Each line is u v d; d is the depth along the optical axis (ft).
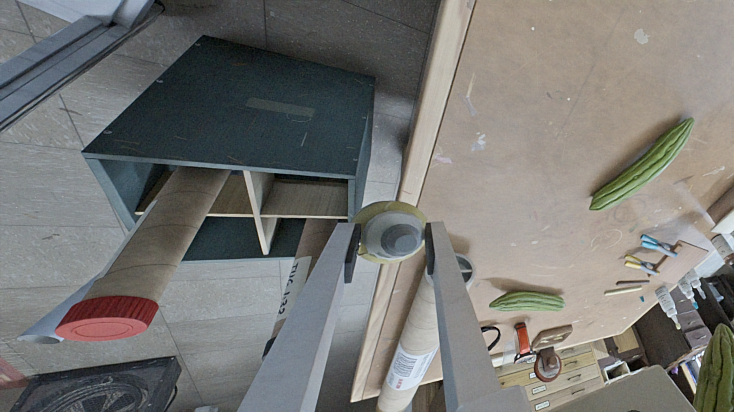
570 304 2.356
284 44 2.444
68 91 2.173
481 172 1.103
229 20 2.234
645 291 2.864
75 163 2.461
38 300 3.091
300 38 2.456
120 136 1.561
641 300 2.907
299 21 2.383
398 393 1.797
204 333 4.249
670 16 0.956
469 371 0.264
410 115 3.230
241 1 2.191
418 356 1.543
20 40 1.941
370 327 1.523
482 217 1.273
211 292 3.821
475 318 0.323
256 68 2.257
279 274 4.034
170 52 2.232
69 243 2.842
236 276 3.798
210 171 1.751
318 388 0.261
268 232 2.220
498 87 0.902
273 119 2.045
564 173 1.278
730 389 0.579
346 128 2.290
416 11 2.624
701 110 1.334
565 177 1.298
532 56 0.876
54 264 2.917
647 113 1.218
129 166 1.668
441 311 0.337
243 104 2.012
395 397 1.828
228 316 4.201
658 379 0.252
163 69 2.280
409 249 0.362
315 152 2.033
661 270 2.168
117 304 1.245
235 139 1.834
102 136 1.524
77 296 1.530
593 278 2.174
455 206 1.170
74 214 2.699
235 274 3.772
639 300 2.994
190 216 1.580
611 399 0.224
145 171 1.781
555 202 1.392
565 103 1.033
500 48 0.827
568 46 0.897
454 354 0.276
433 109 0.873
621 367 9.757
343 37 2.557
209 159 1.691
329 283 0.318
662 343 9.941
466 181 1.105
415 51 2.832
